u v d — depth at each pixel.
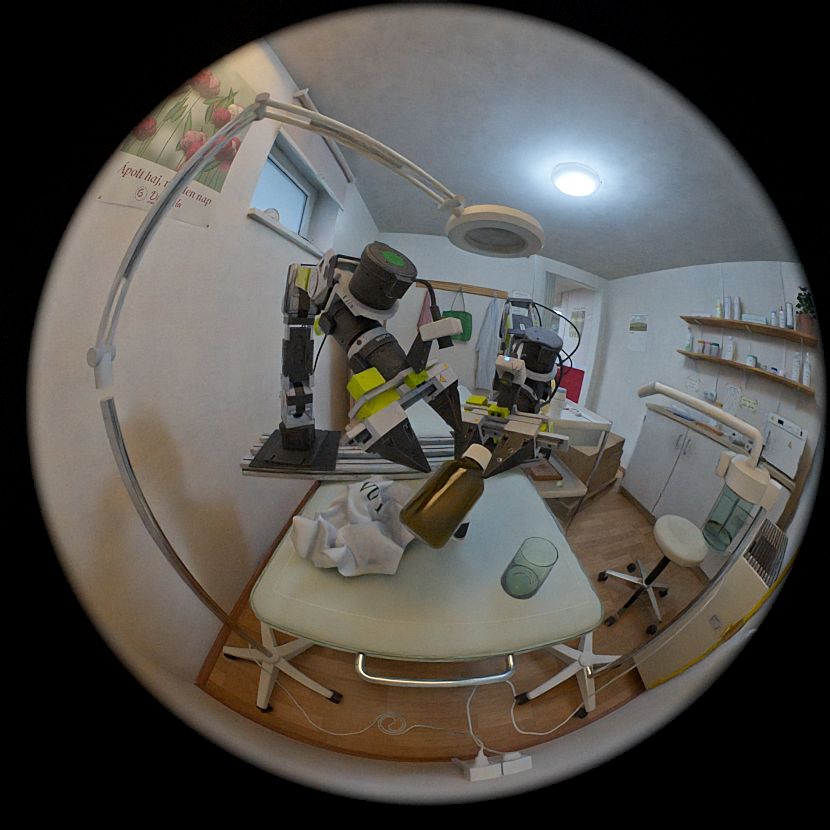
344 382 1.940
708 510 0.622
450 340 0.239
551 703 0.264
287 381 0.484
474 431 0.319
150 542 0.242
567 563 0.342
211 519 0.518
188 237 0.303
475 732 0.208
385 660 0.504
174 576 0.282
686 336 1.127
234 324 0.615
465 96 0.401
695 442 0.858
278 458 0.500
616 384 2.224
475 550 0.388
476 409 0.349
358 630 0.219
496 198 1.295
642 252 1.245
